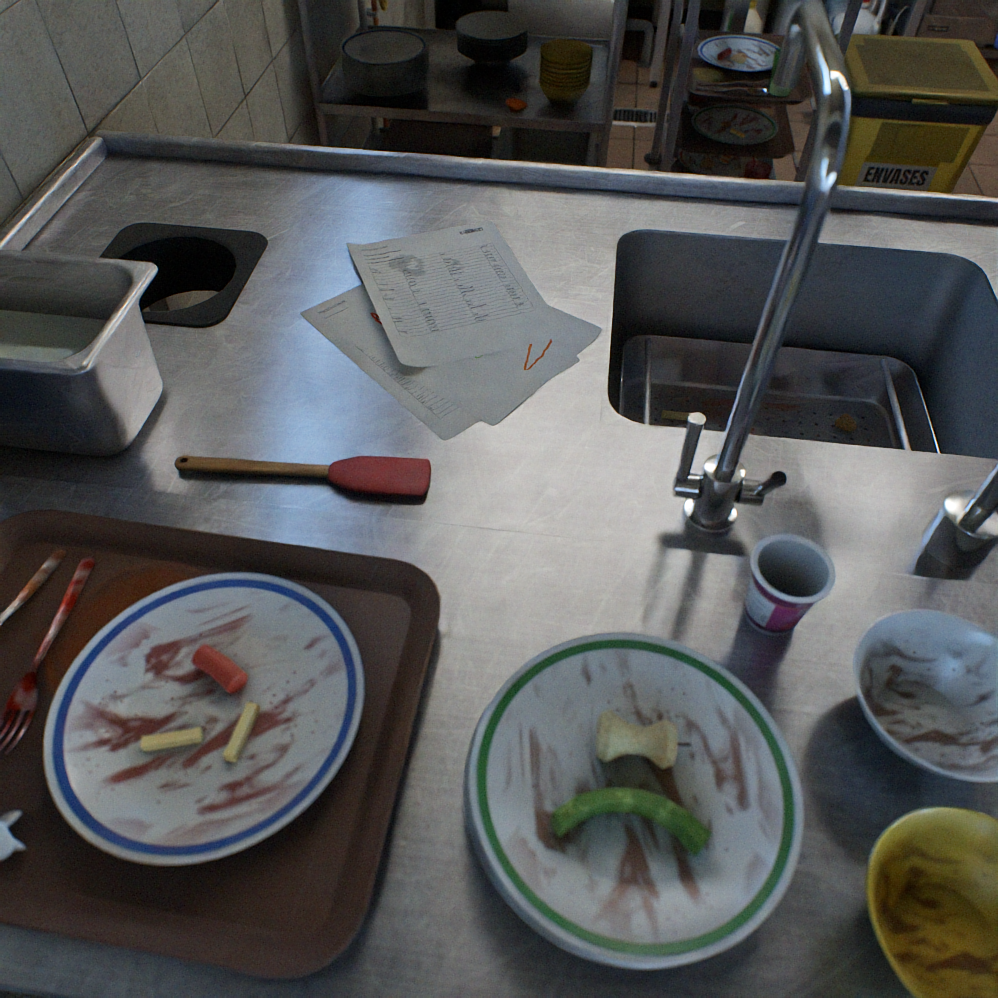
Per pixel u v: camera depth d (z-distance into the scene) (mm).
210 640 669
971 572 766
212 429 879
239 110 1791
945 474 846
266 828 558
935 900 554
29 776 601
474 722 639
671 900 535
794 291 584
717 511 767
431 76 2294
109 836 554
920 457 862
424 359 952
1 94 1078
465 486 829
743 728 607
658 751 578
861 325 1213
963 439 1081
